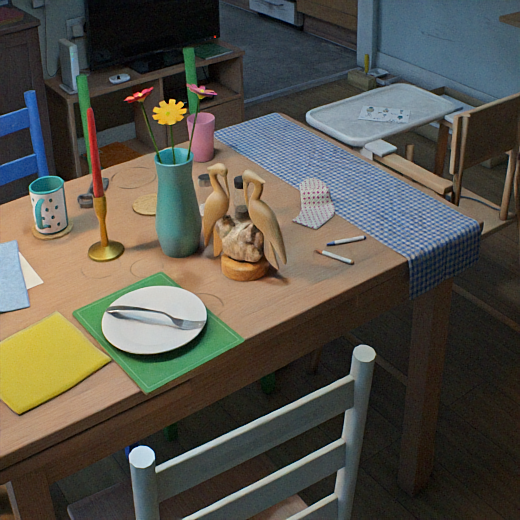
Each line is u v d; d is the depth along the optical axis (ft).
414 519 6.728
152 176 6.516
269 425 3.541
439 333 6.175
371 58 16.322
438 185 6.346
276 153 6.806
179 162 5.380
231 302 4.991
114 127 13.232
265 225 5.007
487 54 13.872
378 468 7.254
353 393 3.784
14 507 4.364
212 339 4.646
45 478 4.287
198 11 12.341
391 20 15.704
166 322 4.750
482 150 6.451
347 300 5.223
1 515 6.830
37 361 4.515
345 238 5.604
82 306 4.993
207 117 6.718
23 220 5.965
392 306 5.772
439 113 7.423
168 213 5.281
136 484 3.205
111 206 6.102
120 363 4.479
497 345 8.702
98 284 5.199
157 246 5.582
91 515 4.889
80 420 4.134
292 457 7.413
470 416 7.776
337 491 4.191
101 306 4.951
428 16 14.816
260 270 5.191
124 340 4.598
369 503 6.907
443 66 14.886
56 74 12.246
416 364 6.359
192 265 5.362
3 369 4.450
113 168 6.672
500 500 6.844
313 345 5.382
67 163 11.950
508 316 9.145
